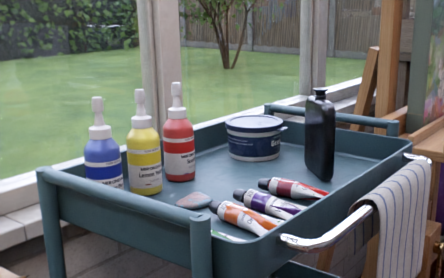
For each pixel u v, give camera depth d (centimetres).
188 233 56.8
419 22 108.0
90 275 98.4
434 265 220.9
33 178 90.0
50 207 68.8
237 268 54.2
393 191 69.2
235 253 53.7
